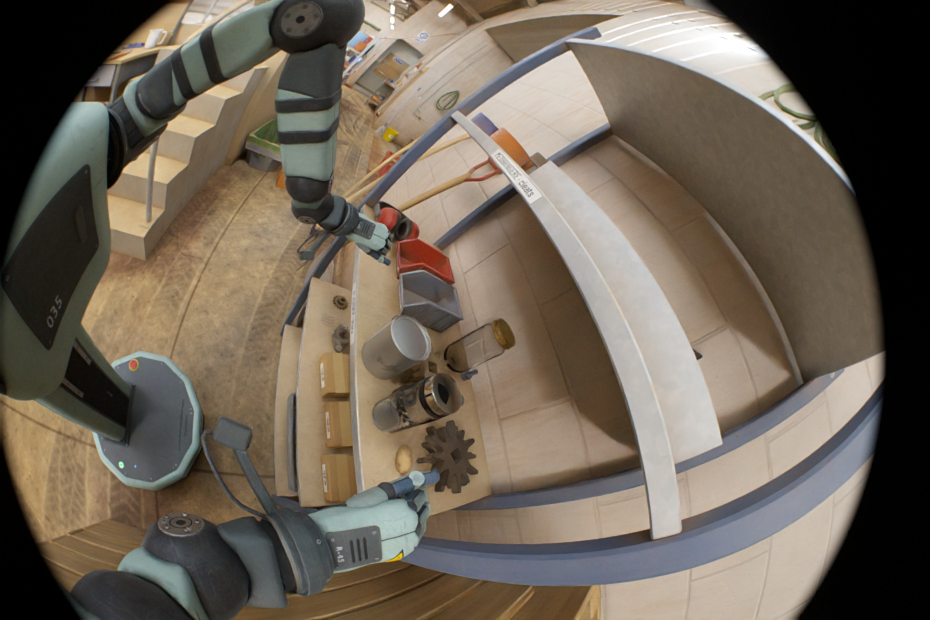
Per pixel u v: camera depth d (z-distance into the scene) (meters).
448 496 0.472
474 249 0.824
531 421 0.566
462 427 0.594
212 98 0.481
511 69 0.330
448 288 0.669
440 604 0.345
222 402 0.887
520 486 0.540
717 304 0.294
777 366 0.173
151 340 0.666
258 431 0.974
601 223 0.244
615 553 0.118
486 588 0.389
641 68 0.139
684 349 0.160
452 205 0.976
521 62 0.310
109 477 0.305
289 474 0.788
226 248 1.111
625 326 0.160
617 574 0.109
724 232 0.269
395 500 0.176
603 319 0.174
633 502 0.350
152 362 0.531
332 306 0.941
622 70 0.185
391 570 0.546
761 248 0.161
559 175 0.300
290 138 0.174
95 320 0.395
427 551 0.240
